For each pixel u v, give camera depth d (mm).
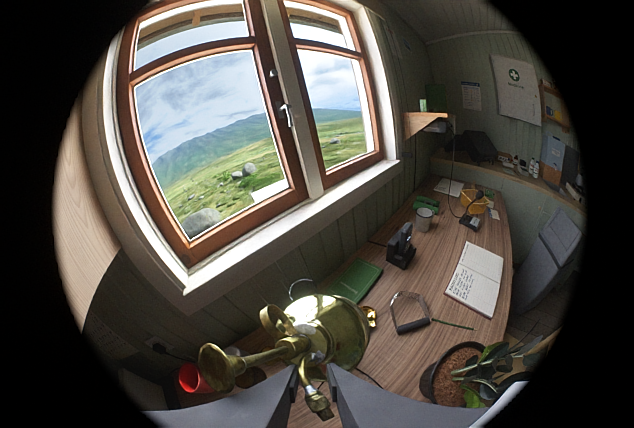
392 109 599
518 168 580
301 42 322
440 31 495
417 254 544
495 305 230
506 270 290
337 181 595
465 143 835
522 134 488
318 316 99
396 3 315
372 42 428
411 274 480
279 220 453
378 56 463
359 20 369
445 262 464
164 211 256
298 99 376
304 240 466
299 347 65
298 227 419
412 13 379
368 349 311
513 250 653
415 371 211
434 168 1137
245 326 410
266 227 434
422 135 934
